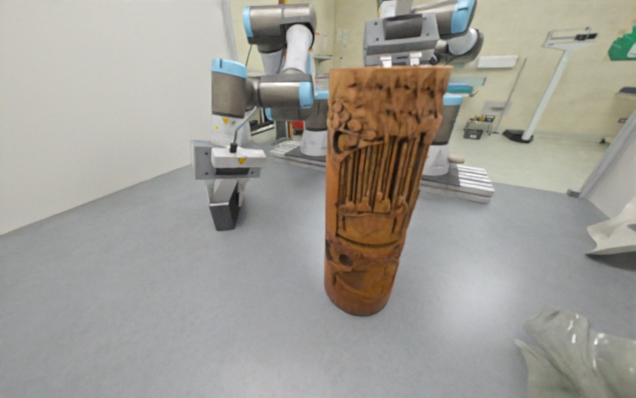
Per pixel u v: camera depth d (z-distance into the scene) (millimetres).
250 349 267
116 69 571
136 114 632
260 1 1505
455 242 428
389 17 391
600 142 3320
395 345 269
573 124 3509
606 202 511
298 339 276
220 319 300
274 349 266
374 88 161
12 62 430
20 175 470
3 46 418
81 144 544
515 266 374
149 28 615
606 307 308
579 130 3505
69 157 530
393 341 273
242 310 311
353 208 219
